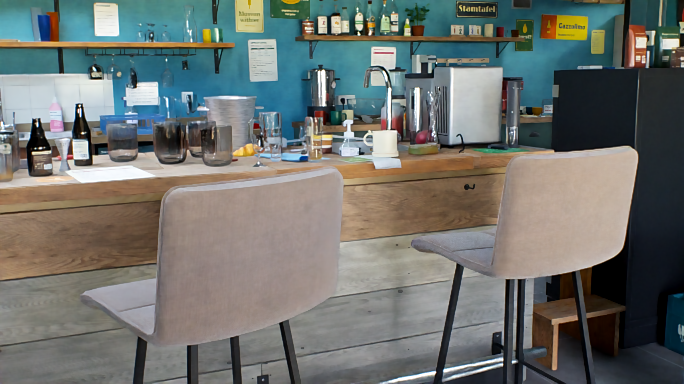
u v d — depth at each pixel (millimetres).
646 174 2977
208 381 2218
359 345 2424
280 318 1561
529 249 1831
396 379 2324
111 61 4552
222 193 1355
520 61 5809
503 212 1795
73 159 2472
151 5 4598
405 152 2557
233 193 1369
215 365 2221
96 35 4492
